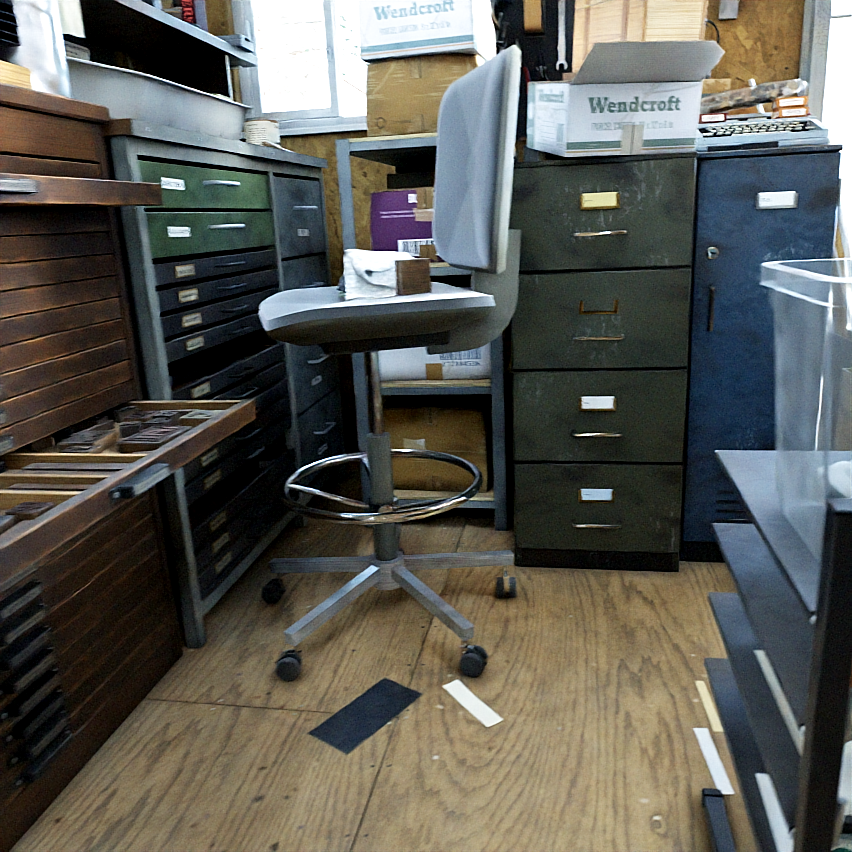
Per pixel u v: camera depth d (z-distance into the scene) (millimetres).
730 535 1055
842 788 740
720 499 1895
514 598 1829
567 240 1731
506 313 1656
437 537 2200
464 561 1789
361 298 1543
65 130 1270
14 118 1154
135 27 2048
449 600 1835
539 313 1787
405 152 2124
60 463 1126
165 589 1586
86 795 1256
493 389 2113
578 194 1700
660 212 1680
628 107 1616
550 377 1823
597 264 1733
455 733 1361
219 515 1772
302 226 2307
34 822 1201
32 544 842
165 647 1585
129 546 1454
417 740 1348
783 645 788
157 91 1511
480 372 2166
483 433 2202
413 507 1640
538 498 1912
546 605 1789
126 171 1413
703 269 1757
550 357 1810
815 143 1719
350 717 1419
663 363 1767
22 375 1171
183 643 1703
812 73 2370
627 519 1885
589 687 1473
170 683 1555
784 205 1686
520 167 1708
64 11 1536
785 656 769
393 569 1699
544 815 1166
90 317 1335
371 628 1726
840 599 600
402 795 1221
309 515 1520
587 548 1924
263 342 2196
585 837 1121
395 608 1810
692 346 1807
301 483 2300
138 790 1261
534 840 1120
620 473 1856
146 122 1430
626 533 1895
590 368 1802
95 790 1266
